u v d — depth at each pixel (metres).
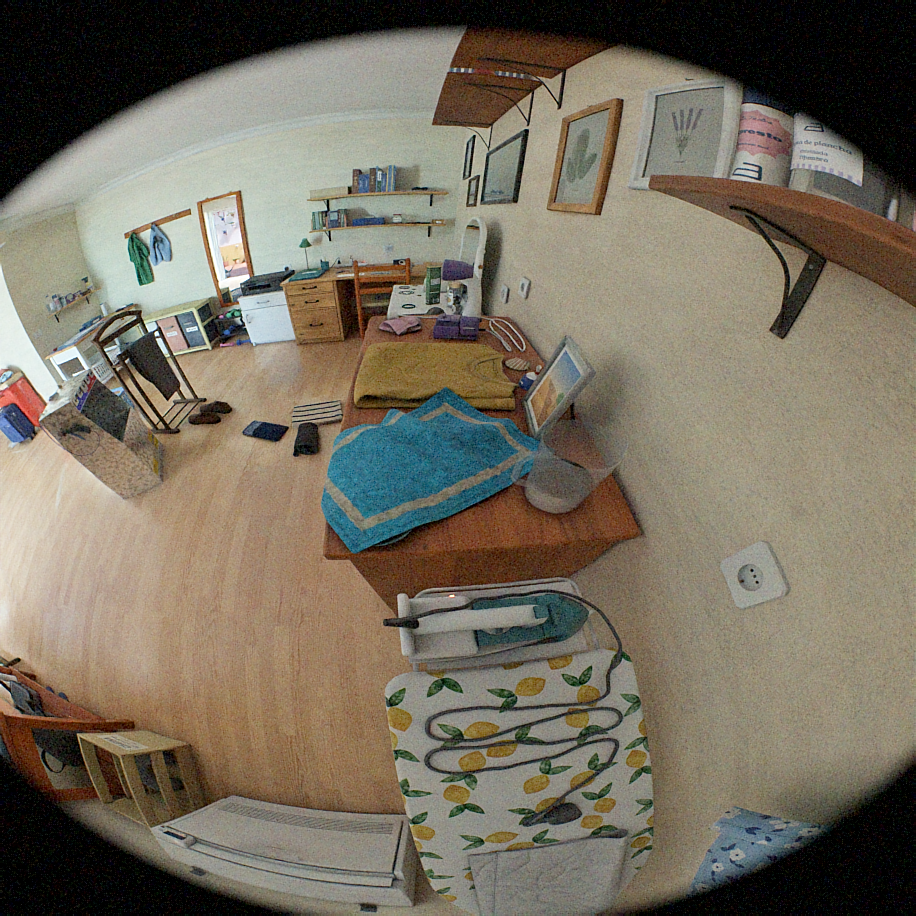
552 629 0.395
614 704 0.363
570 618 0.410
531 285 0.894
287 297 2.181
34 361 1.354
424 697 0.372
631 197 0.335
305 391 2.155
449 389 0.663
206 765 0.598
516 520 0.515
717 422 0.355
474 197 1.317
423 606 0.410
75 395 0.890
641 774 0.265
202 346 2.616
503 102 0.402
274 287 2.288
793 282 0.178
